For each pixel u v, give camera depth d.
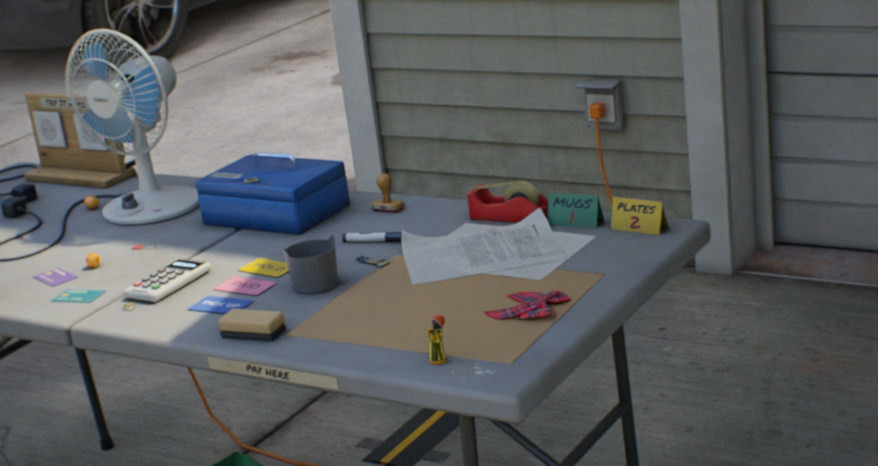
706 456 3.391
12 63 8.302
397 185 4.895
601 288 2.486
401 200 3.029
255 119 6.586
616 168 4.444
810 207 4.416
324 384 2.329
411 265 2.680
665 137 4.320
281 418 3.820
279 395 3.947
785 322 4.005
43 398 4.103
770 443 3.413
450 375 2.243
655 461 3.397
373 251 2.774
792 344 3.876
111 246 2.972
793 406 3.564
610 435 3.535
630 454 2.900
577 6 4.316
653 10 4.196
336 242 2.842
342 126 6.316
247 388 4.010
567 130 4.482
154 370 4.191
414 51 4.662
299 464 3.568
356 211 2.998
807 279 4.255
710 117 4.185
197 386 3.710
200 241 2.938
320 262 2.590
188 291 2.693
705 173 4.259
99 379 4.178
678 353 3.904
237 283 2.695
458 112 4.668
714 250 4.337
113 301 2.704
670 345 3.955
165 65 3.107
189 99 7.064
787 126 4.358
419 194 4.858
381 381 2.267
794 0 4.205
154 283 2.694
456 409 2.208
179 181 3.330
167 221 3.077
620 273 2.537
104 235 3.041
